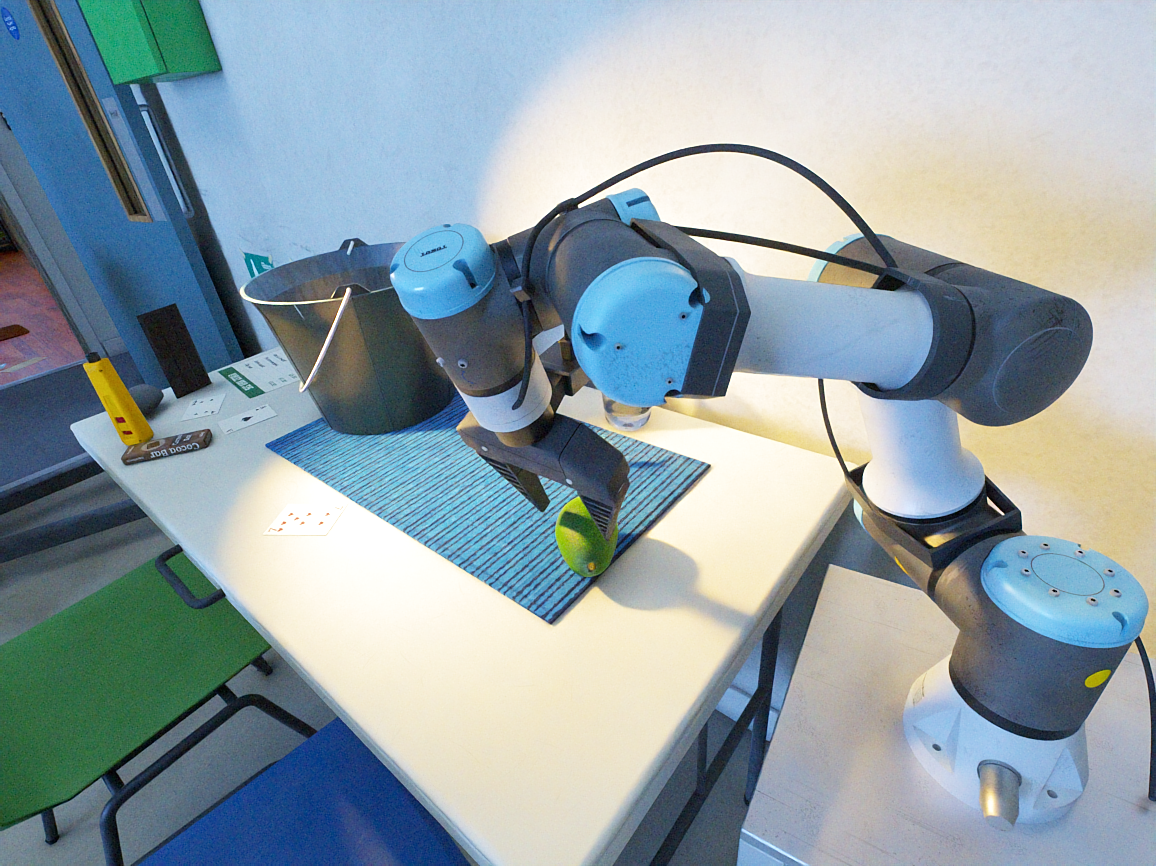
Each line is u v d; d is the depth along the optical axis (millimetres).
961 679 462
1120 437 599
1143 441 588
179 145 1764
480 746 477
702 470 766
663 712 487
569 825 420
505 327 355
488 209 1039
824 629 628
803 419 824
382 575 660
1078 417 614
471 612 601
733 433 843
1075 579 399
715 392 259
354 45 1070
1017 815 421
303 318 795
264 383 1164
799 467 758
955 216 604
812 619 640
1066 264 564
